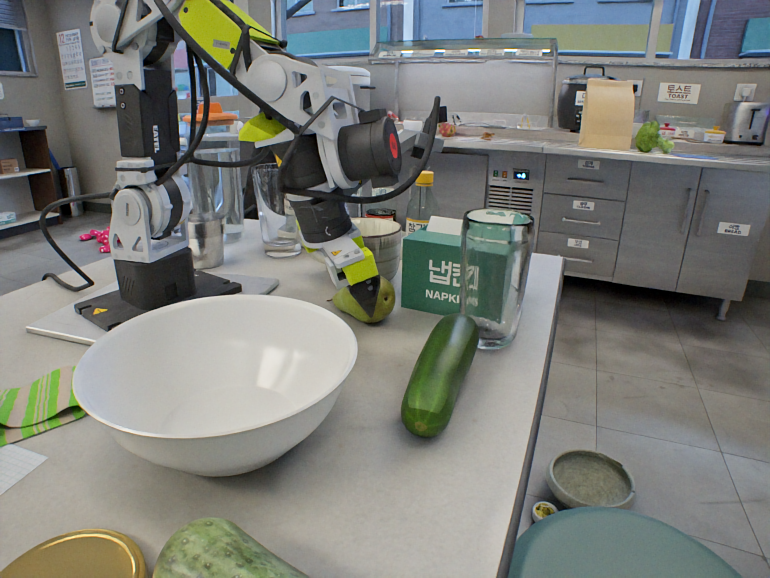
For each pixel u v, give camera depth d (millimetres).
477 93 2883
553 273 716
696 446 1397
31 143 4103
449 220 597
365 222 712
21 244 3645
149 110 480
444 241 554
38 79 4234
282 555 260
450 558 258
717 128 2070
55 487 300
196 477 318
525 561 552
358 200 460
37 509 281
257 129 436
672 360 1911
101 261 774
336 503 299
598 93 2010
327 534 275
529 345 501
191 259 577
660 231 2222
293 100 409
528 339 514
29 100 4194
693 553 549
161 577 200
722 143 2135
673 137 2098
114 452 337
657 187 2164
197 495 302
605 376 1811
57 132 4518
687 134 2251
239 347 421
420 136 496
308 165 444
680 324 2240
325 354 385
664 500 1198
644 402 1635
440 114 2398
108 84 4128
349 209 812
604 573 531
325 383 367
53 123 4460
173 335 401
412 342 510
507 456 340
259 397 393
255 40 421
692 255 2191
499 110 2863
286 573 201
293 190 450
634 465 1334
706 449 1381
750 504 1171
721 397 1642
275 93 410
